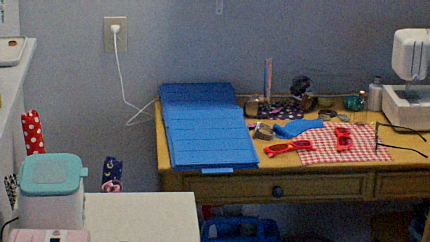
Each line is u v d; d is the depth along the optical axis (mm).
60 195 1763
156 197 2021
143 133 2719
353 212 2902
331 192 2259
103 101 2665
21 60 1719
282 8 2592
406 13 2629
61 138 2703
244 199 2242
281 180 2233
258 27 2610
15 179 2113
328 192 2258
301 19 2611
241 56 2643
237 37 2617
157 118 2466
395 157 2253
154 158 2757
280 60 2659
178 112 2443
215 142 2266
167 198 2018
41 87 2629
